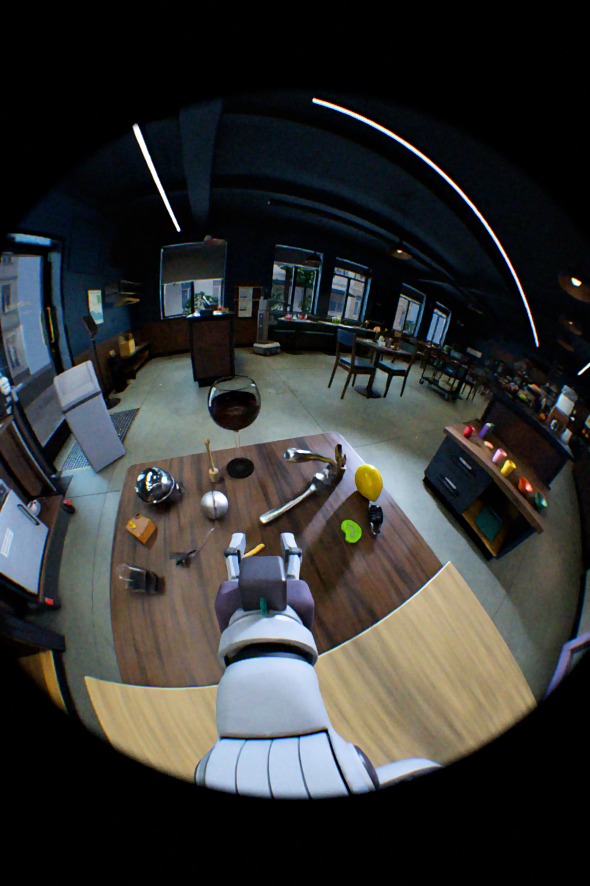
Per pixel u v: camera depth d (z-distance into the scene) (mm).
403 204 1161
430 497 1368
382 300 4852
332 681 135
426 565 286
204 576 250
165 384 2484
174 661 129
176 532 298
